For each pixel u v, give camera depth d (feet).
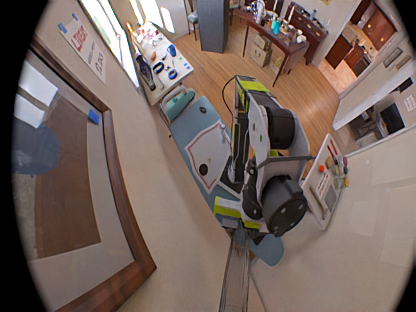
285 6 6.345
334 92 6.769
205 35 6.044
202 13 4.819
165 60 3.556
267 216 0.375
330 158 2.547
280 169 0.425
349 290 0.777
